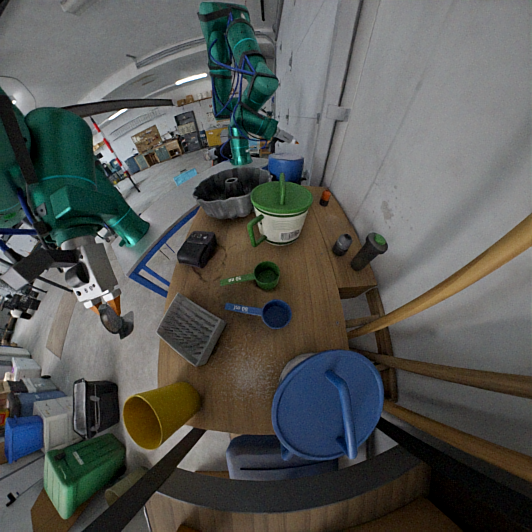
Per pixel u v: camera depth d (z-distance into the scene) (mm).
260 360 226
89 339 807
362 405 99
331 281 300
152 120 2520
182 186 595
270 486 73
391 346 245
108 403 480
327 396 108
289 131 901
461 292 101
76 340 748
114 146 2602
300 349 236
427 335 158
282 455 91
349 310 475
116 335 904
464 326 92
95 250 102
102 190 194
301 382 116
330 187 524
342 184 423
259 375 213
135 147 3214
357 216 379
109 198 105
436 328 141
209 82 1944
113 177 3878
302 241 351
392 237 250
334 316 264
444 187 100
